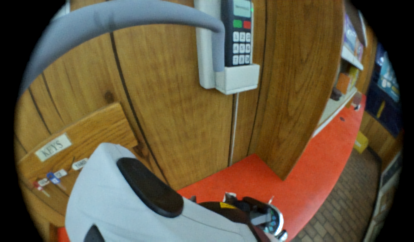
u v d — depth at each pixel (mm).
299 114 291
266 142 446
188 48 200
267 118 404
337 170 415
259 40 247
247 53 192
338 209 932
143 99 217
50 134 137
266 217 123
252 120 405
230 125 369
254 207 136
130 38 146
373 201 758
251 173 464
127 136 222
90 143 186
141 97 213
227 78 196
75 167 186
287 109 321
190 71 229
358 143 1433
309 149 524
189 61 216
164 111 252
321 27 143
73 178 209
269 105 376
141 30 147
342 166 424
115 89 180
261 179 442
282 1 175
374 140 1260
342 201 983
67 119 151
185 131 306
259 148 494
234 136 394
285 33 225
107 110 177
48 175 131
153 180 51
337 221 835
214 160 431
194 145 347
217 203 98
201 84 240
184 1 143
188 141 329
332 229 794
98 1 78
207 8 142
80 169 212
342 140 544
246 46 183
